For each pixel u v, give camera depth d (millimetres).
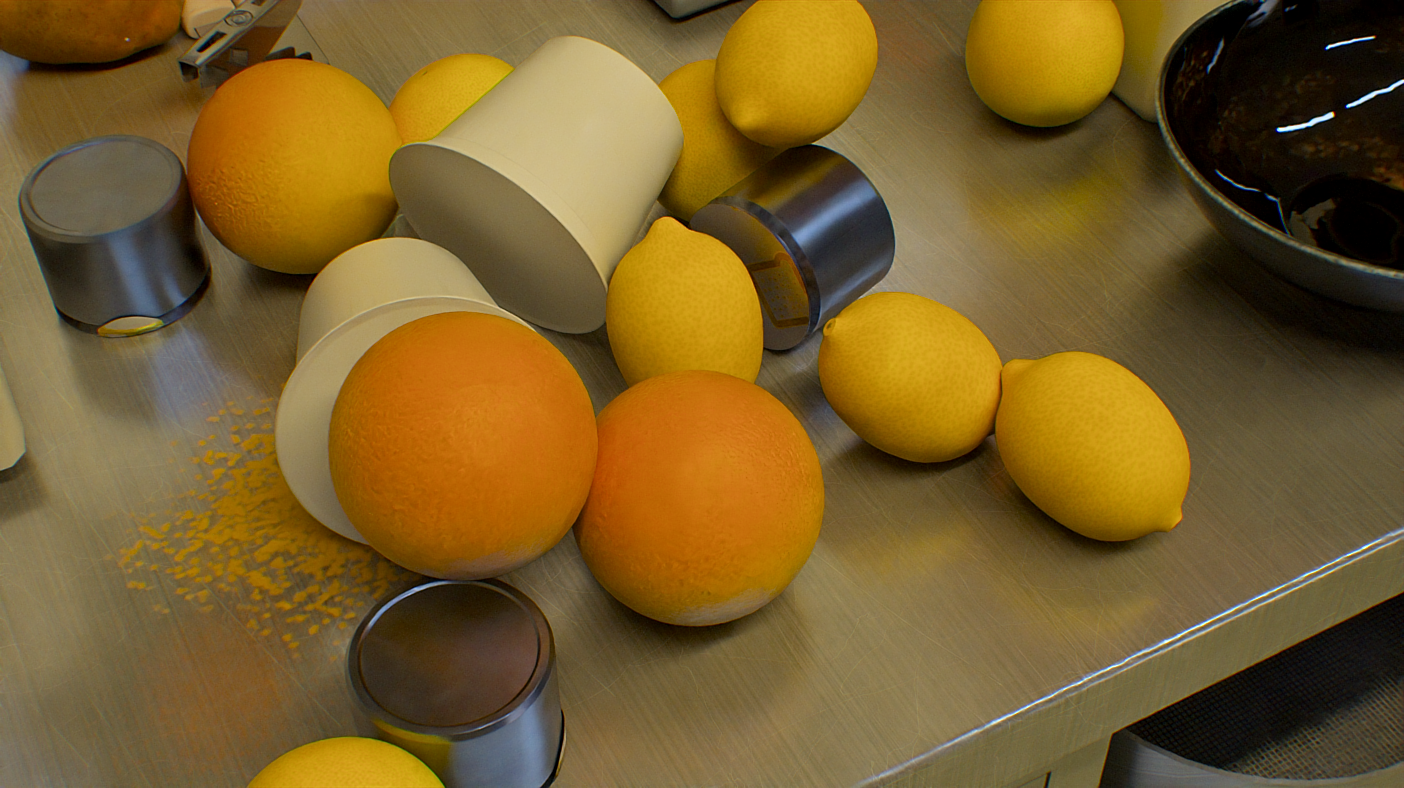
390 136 703
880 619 614
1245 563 629
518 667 542
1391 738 1017
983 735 584
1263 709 1030
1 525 645
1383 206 737
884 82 818
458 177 653
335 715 589
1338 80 757
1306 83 755
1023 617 614
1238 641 627
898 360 620
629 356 646
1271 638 638
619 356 652
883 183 770
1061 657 602
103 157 707
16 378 695
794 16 671
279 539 640
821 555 633
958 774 591
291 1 817
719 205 673
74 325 713
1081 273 730
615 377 693
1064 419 607
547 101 659
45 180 699
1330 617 651
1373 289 639
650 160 674
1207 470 658
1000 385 640
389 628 552
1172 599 618
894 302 631
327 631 612
